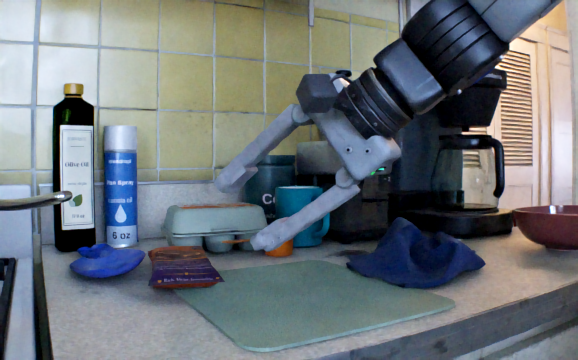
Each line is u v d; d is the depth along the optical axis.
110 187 0.767
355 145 0.436
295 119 0.474
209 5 0.931
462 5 0.384
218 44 0.943
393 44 0.415
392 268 0.583
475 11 0.385
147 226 0.861
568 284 0.498
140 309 0.442
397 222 0.685
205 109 0.932
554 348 0.526
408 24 0.402
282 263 0.659
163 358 0.328
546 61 3.802
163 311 0.438
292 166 0.886
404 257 0.589
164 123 0.893
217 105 0.944
